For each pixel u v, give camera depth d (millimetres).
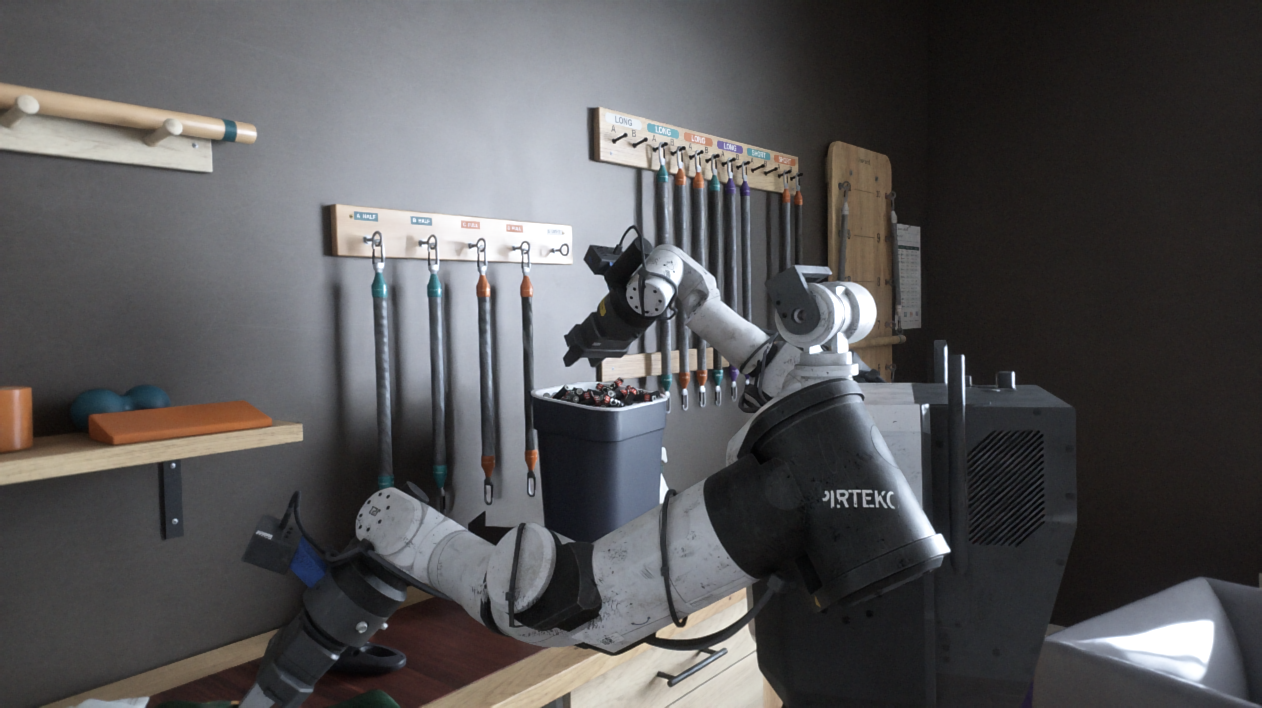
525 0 1860
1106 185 3310
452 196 1713
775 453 641
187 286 1321
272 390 1428
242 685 1208
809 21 2868
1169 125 3176
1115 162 3288
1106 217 3316
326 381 1504
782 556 644
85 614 1224
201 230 1336
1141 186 3239
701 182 2288
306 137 1469
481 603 787
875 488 605
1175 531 3231
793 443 629
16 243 1153
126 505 1261
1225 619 1958
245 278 1390
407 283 1633
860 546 593
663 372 2191
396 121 1608
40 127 1157
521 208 1860
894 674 763
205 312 1342
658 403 1649
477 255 1741
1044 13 3416
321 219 1492
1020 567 735
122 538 1258
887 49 3372
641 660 1412
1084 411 3398
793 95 2793
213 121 1300
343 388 1530
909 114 3561
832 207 2943
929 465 724
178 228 1310
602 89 2061
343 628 909
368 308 1567
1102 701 1610
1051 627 3511
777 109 2714
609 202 2088
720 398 2396
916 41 3602
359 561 923
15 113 1098
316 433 1491
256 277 1404
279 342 1436
